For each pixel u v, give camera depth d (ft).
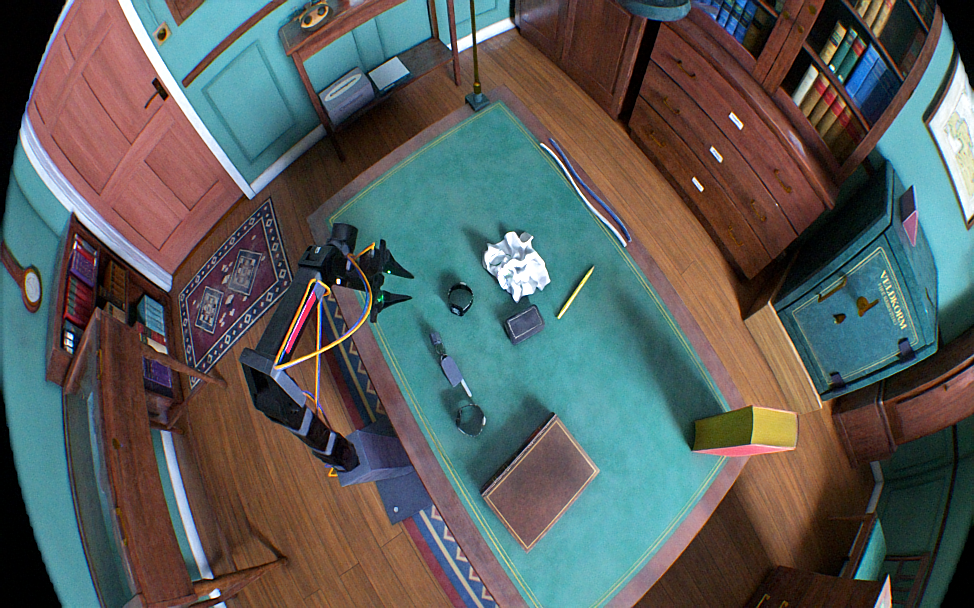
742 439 1.791
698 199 5.571
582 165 6.317
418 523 4.466
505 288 2.783
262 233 5.941
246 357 1.488
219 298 5.516
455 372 2.582
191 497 4.283
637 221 5.950
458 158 3.266
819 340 3.811
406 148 3.325
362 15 4.435
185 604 1.788
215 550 4.029
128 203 3.776
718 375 2.611
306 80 4.580
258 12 3.738
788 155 3.441
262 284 5.594
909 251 1.894
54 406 1.414
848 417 4.232
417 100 6.910
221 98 4.282
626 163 6.360
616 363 2.659
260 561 4.094
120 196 3.508
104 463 1.507
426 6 6.006
